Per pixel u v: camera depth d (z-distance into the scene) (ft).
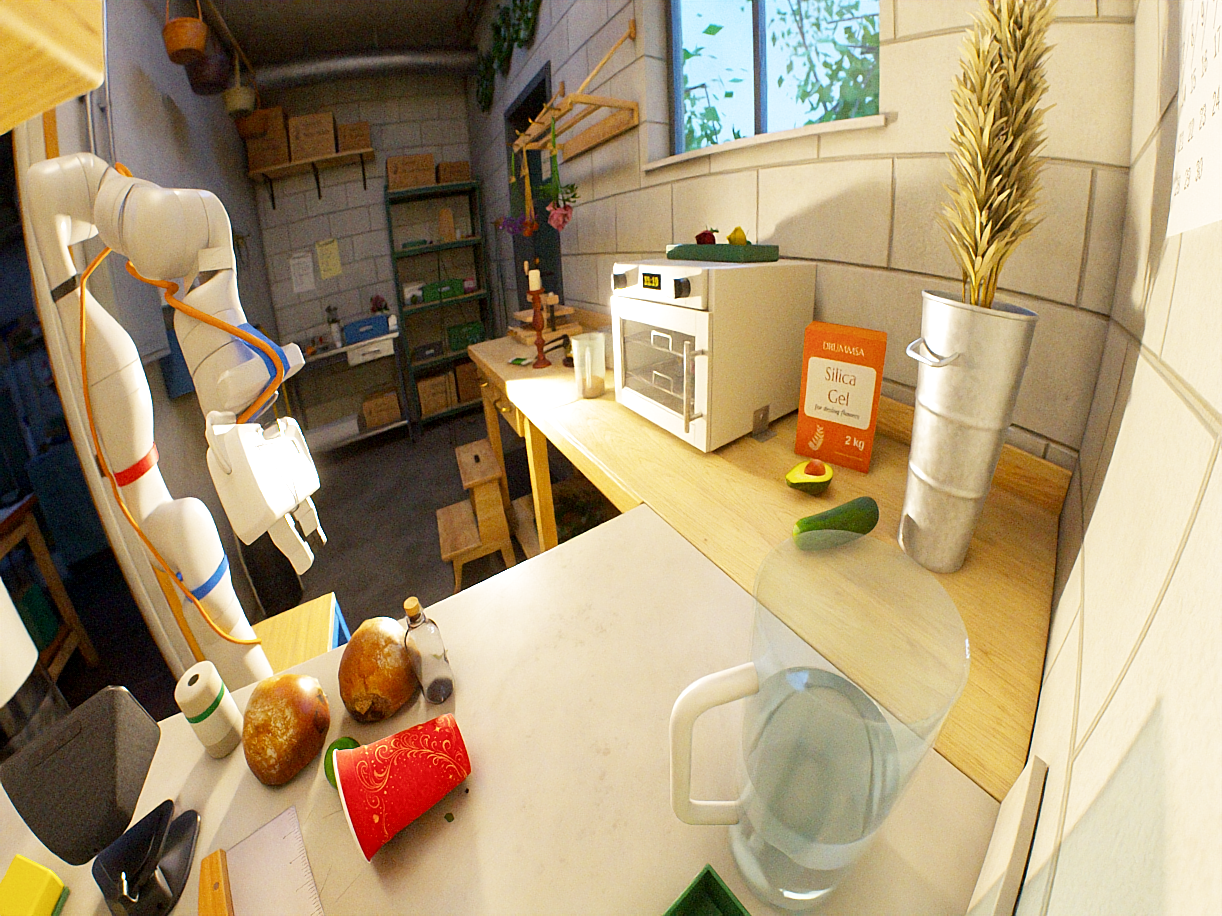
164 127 3.669
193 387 4.072
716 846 0.874
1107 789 0.349
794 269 2.688
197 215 0.804
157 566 1.250
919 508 1.576
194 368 0.823
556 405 3.632
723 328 2.396
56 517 4.887
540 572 1.808
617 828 0.931
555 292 8.944
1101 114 1.120
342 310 10.647
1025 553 1.534
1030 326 1.097
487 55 8.778
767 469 2.461
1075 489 1.453
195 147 4.776
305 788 0.927
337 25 7.169
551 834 0.919
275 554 5.372
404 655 1.228
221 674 1.491
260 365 0.881
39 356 4.821
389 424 10.979
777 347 2.776
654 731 1.163
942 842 0.745
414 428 12.391
